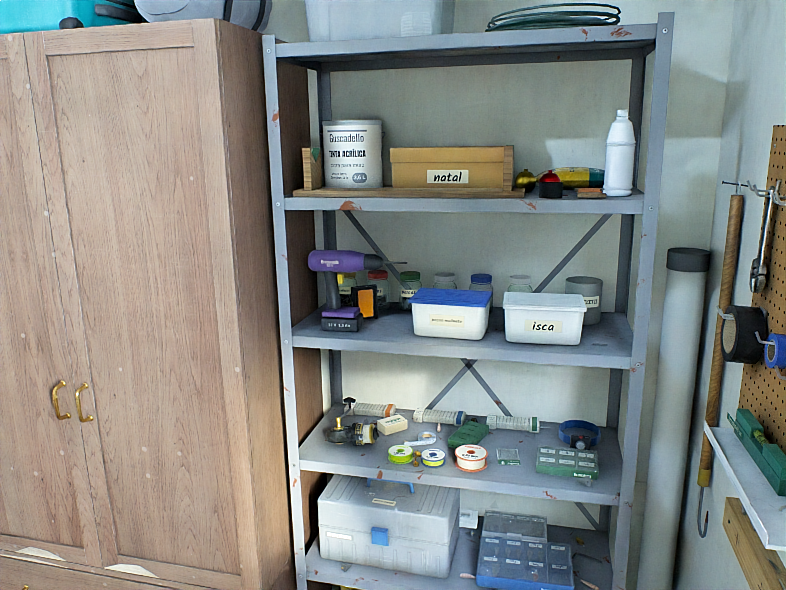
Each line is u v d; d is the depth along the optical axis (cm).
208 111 139.4
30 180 155.3
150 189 148.5
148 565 176.8
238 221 148.5
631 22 163.2
